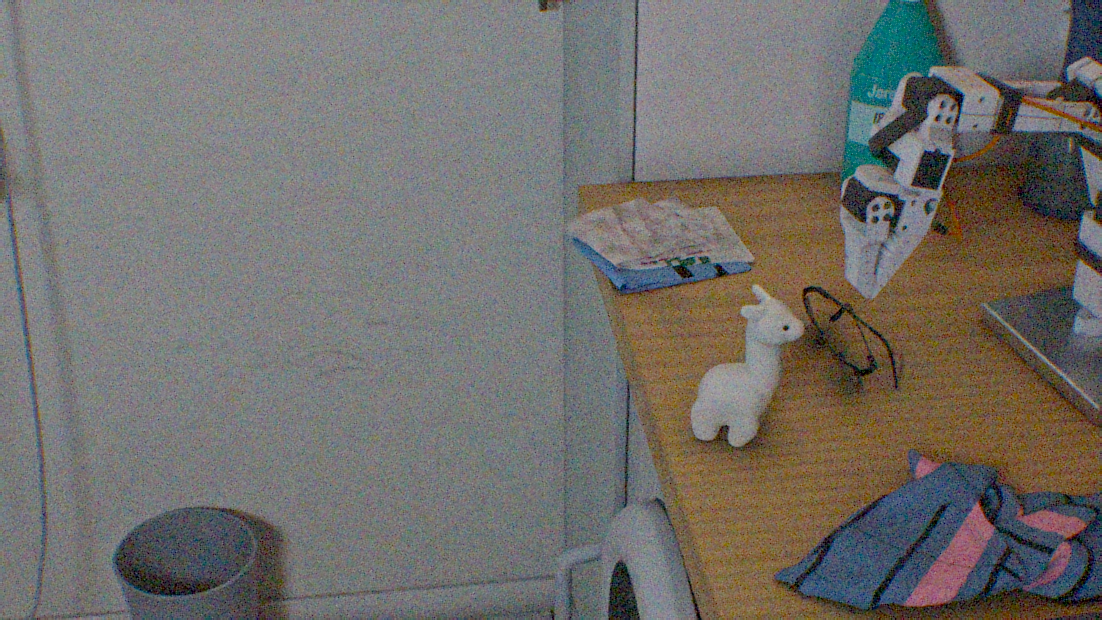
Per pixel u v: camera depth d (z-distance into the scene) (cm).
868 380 135.7
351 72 200.0
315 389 224.2
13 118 196.3
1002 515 117.9
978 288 148.9
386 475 233.8
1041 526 114.5
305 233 211.1
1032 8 162.0
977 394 134.0
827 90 164.0
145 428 223.6
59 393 218.5
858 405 132.5
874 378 135.9
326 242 212.3
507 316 222.4
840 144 167.6
